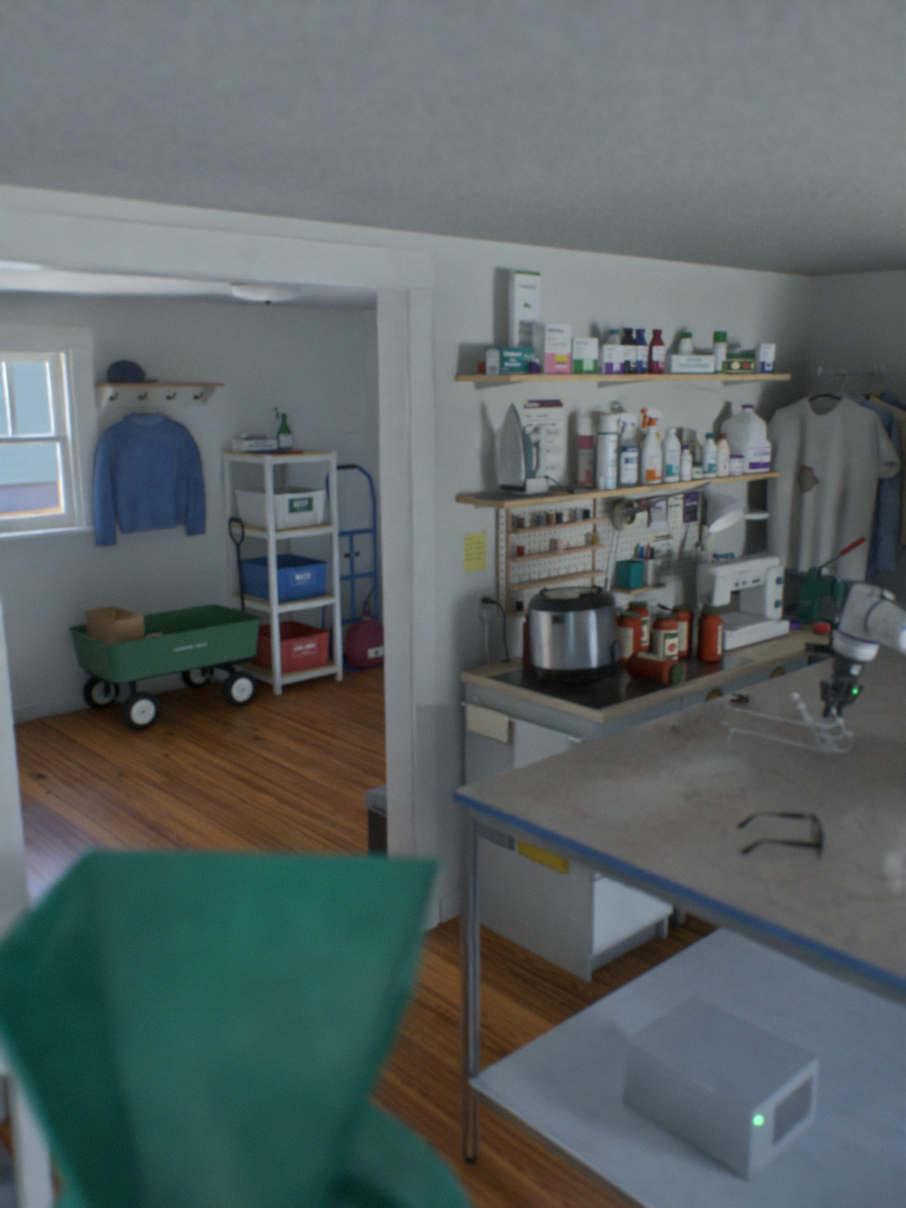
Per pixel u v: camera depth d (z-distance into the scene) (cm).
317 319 652.1
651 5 119.6
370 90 154.7
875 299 432.0
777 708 288.1
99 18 123.9
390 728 344.3
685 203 257.0
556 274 349.3
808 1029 261.8
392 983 112.5
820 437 410.6
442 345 321.3
